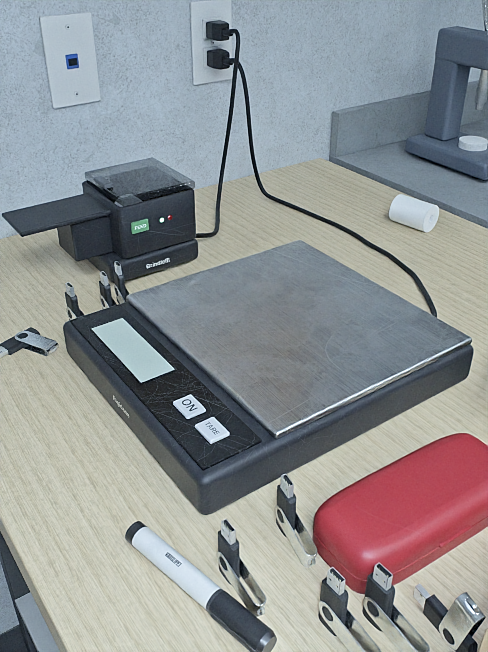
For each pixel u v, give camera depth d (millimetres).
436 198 1067
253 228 974
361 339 637
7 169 913
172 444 531
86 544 508
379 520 472
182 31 968
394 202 970
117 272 774
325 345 629
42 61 876
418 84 1293
